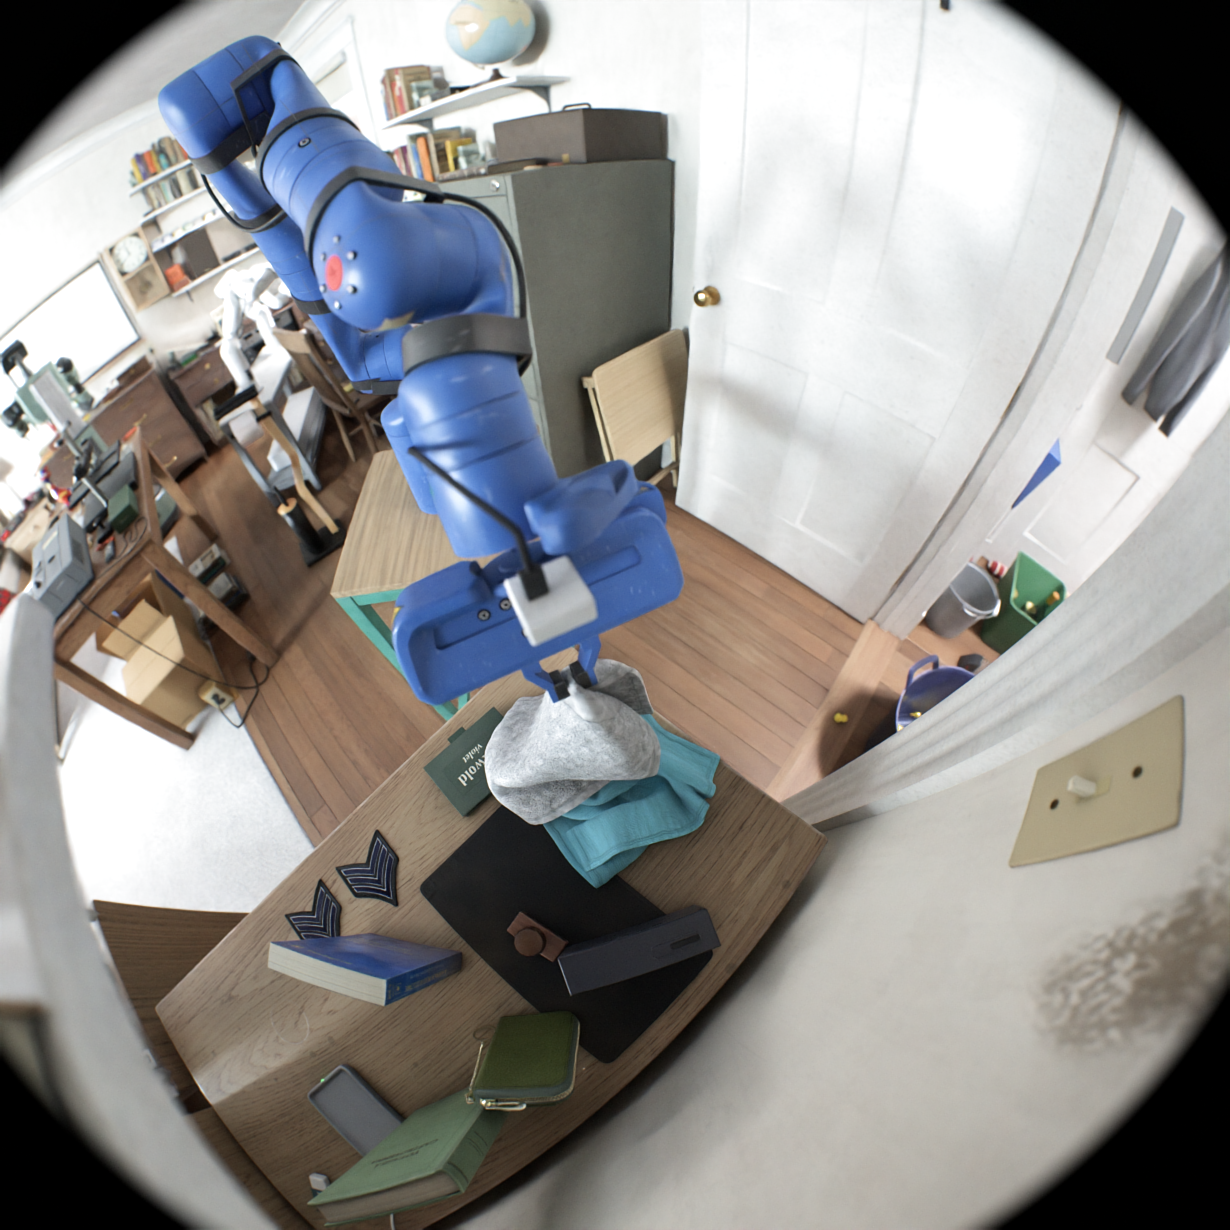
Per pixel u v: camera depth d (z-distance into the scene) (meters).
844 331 0.912
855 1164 0.084
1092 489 1.080
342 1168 0.218
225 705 1.476
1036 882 0.137
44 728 0.069
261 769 1.346
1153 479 0.828
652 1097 0.285
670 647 1.542
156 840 1.165
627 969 0.321
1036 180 0.339
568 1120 0.280
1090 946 0.080
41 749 0.064
